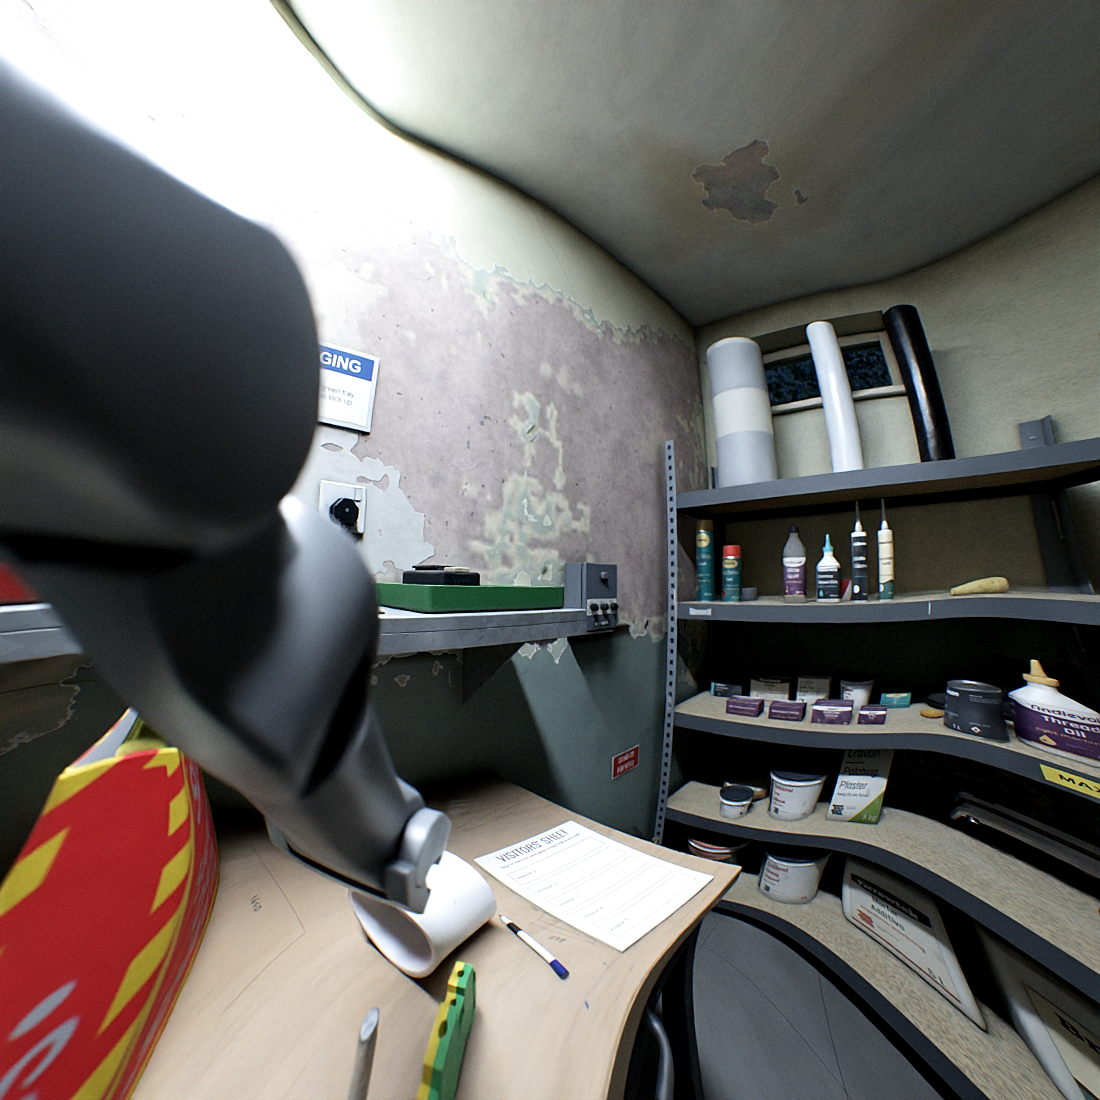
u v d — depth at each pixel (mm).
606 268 1368
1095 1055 675
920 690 1037
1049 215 898
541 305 1106
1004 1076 700
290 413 72
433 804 713
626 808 1248
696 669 1617
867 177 803
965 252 976
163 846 176
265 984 262
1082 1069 684
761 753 1486
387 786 138
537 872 502
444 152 865
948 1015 739
